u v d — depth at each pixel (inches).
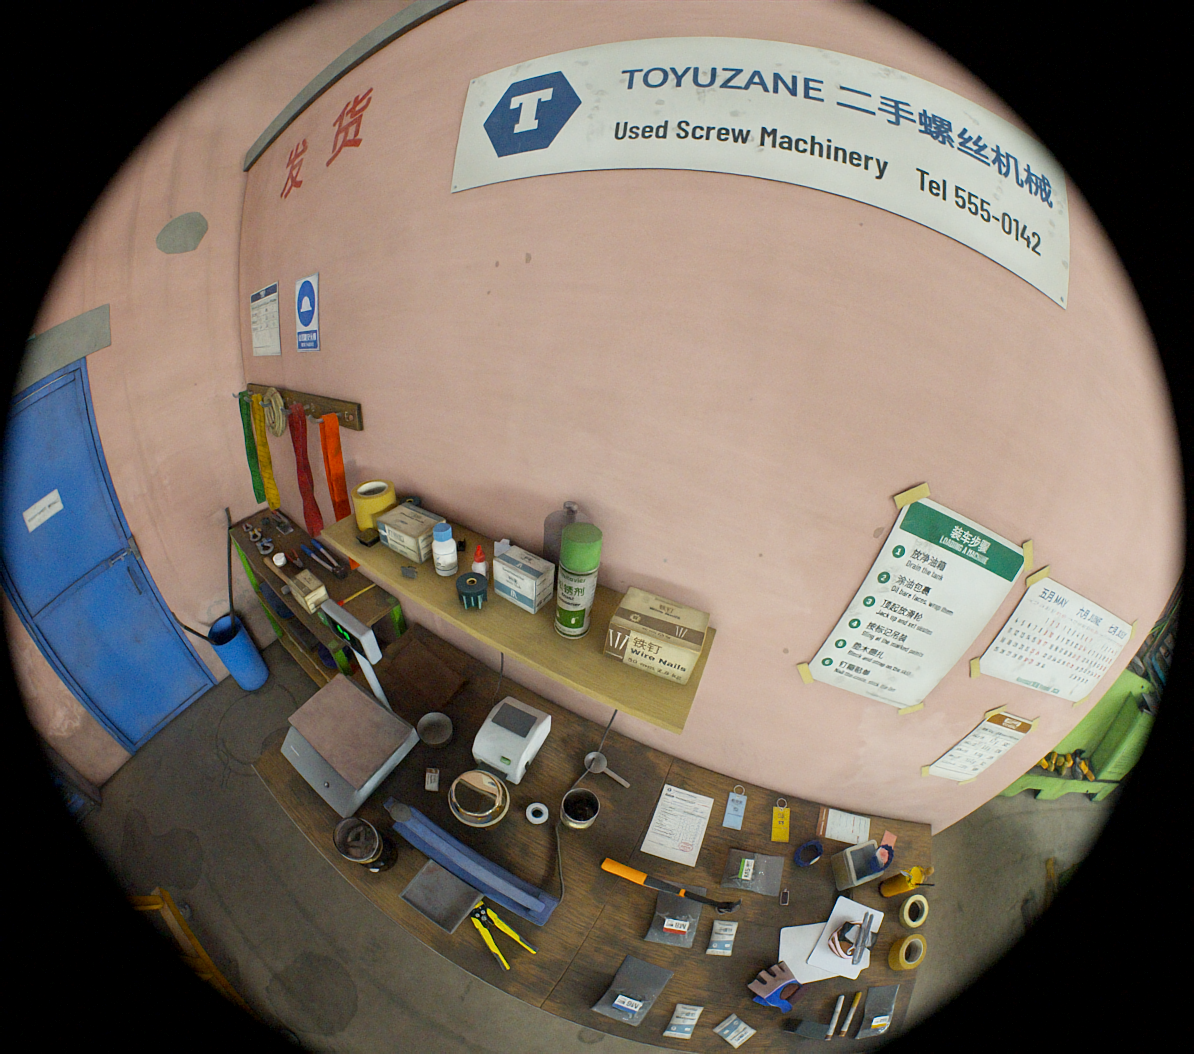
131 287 20.72
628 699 21.91
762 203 14.22
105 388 23.68
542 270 21.56
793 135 10.97
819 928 18.41
